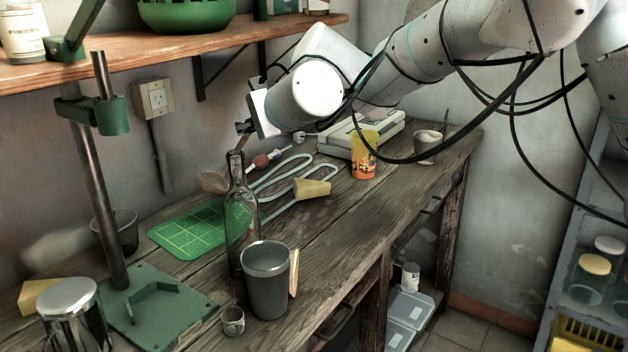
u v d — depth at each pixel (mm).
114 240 757
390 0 1594
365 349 1223
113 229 750
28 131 797
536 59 500
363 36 1710
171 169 1094
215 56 1128
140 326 717
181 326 715
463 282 1861
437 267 1818
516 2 491
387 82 724
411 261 1983
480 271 1793
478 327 1825
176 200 1132
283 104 752
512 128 697
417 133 1309
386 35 1653
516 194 1587
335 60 767
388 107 809
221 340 702
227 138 1237
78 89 645
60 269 877
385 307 1174
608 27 524
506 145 1543
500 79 1473
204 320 738
